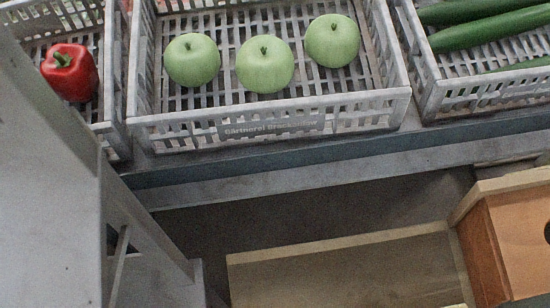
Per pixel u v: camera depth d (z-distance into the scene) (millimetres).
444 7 839
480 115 800
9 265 379
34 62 866
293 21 879
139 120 676
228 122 722
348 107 717
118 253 481
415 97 794
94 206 400
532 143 774
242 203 1810
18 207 401
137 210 527
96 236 389
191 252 1734
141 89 764
